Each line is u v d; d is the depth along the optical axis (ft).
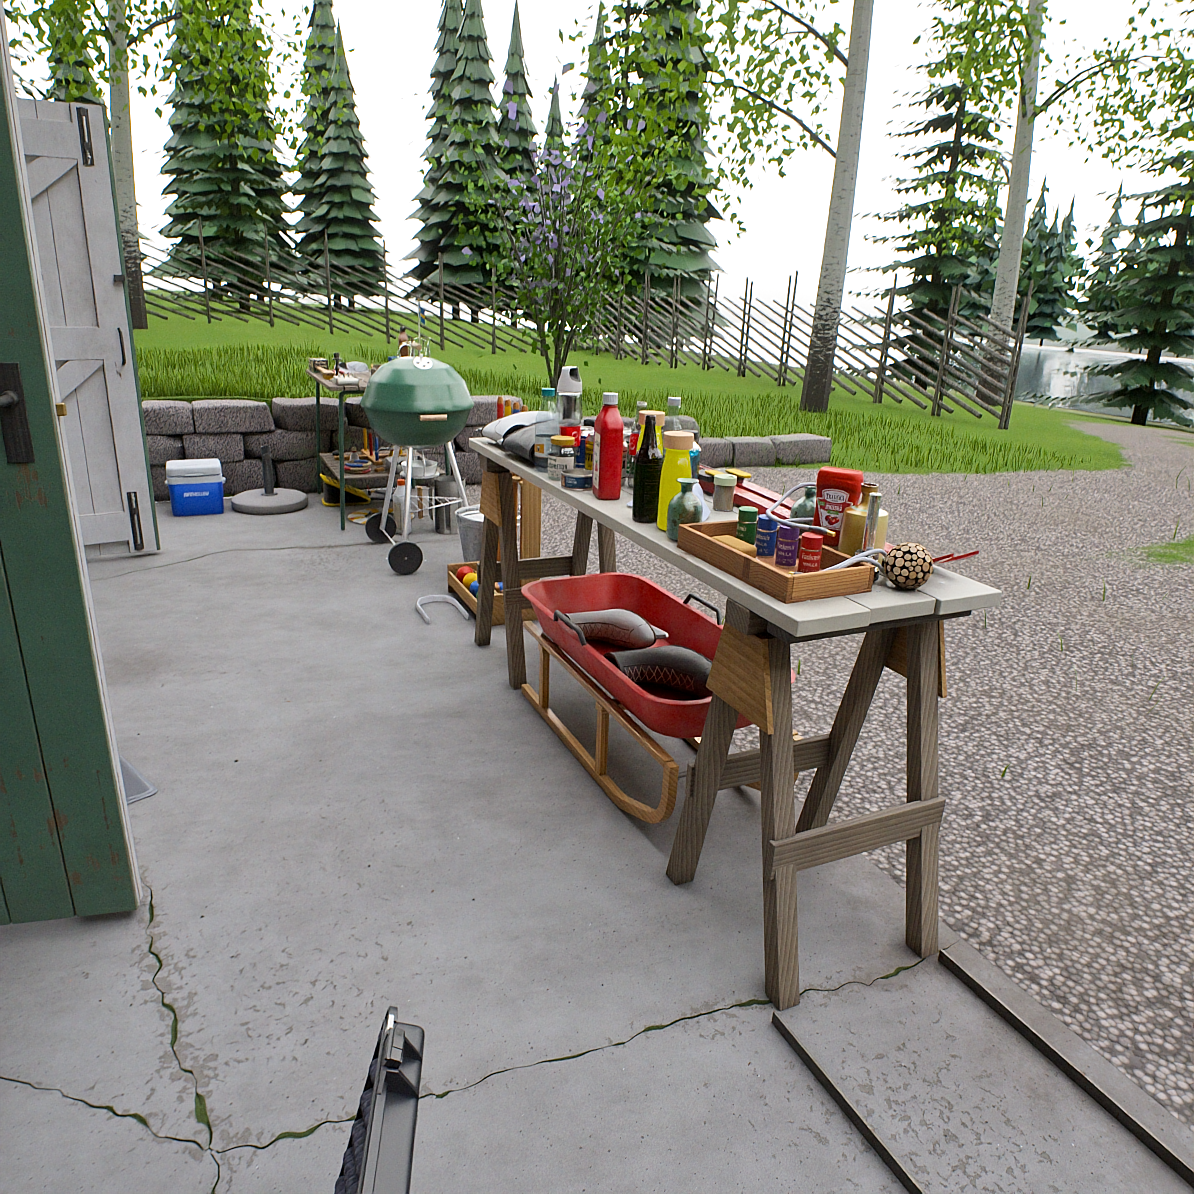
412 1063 2.919
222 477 15.753
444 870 6.098
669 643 8.048
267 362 22.627
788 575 4.495
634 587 8.706
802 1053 4.655
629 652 7.125
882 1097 4.458
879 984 5.215
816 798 6.257
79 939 5.286
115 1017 4.738
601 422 6.434
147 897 5.684
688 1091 4.458
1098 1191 3.988
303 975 5.103
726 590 4.861
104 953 5.187
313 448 16.582
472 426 17.789
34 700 4.863
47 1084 4.313
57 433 4.469
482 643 9.947
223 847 6.227
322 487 16.857
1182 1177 4.055
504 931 5.538
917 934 5.444
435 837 6.460
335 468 14.904
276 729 7.911
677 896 5.928
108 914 5.510
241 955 5.232
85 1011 4.766
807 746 5.974
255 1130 4.139
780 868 4.887
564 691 8.909
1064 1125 4.322
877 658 5.601
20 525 4.545
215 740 7.672
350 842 6.355
